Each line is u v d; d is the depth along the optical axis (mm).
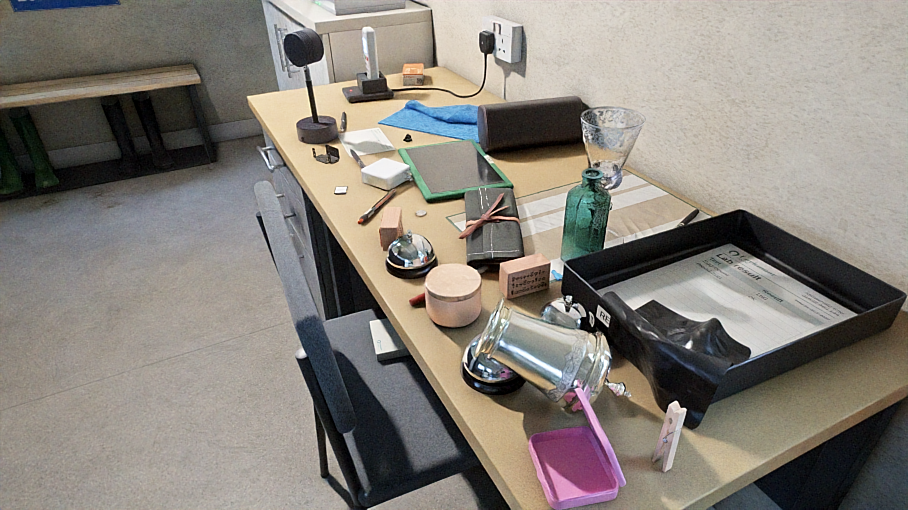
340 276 1432
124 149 2942
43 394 1689
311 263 1515
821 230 861
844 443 824
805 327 754
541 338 606
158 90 3030
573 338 610
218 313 1982
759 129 907
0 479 1456
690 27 971
